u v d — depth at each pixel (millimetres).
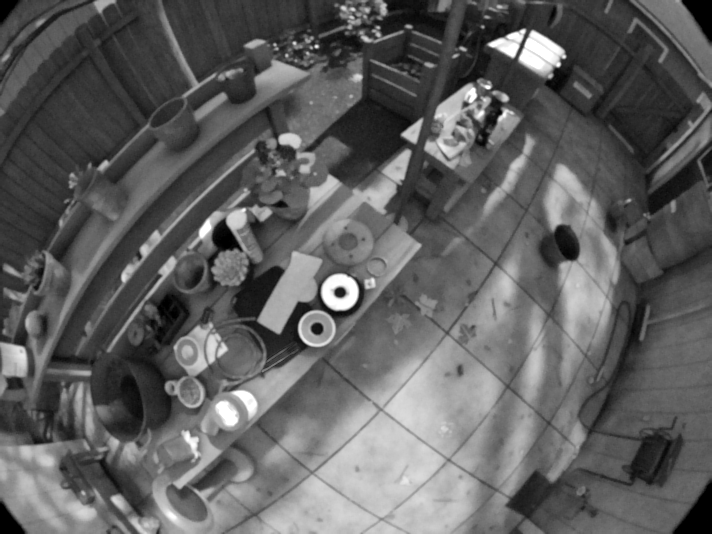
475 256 1716
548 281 1645
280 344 731
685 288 889
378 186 1895
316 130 2090
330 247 824
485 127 1160
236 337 741
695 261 815
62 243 371
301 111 2181
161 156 454
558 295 1610
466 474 1243
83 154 1483
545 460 1202
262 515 1153
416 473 1271
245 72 418
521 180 1928
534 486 1127
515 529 990
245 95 474
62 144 1195
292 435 1371
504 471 1219
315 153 2004
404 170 1942
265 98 493
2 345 188
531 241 1748
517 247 1734
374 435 1370
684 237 843
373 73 1881
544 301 1599
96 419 1284
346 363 1517
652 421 654
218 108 492
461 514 1125
